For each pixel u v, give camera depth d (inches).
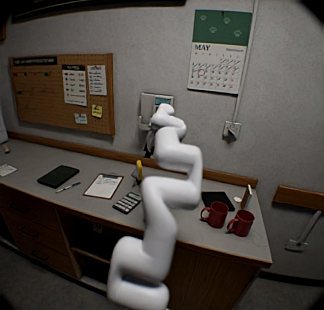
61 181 41.69
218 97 39.95
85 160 53.25
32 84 51.11
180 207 20.24
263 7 30.30
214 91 39.66
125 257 17.93
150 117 45.06
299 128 37.63
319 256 49.48
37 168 47.34
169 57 39.21
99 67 43.51
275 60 33.75
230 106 40.03
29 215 43.13
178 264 34.39
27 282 51.46
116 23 38.89
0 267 53.63
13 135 63.27
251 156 43.35
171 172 50.59
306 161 39.97
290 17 29.55
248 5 30.92
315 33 29.21
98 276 52.77
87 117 50.56
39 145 60.28
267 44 32.97
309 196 42.25
